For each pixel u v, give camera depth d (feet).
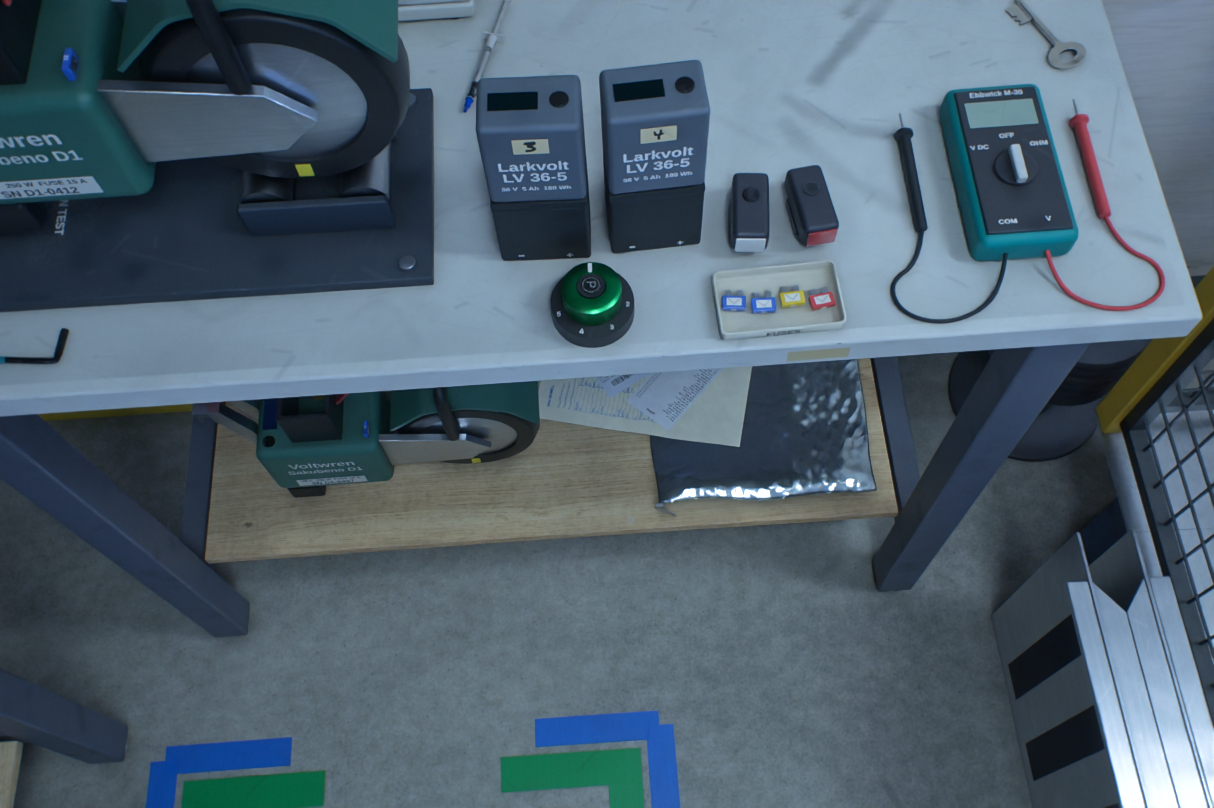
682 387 5.440
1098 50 3.425
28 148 2.757
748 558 5.868
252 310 3.148
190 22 2.589
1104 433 5.156
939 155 3.287
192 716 5.632
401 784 5.461
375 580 5.888
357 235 3.193
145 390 3.061
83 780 5.525
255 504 5.283
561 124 2.684
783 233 3.195
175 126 2.791
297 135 2.843
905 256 3.149
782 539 5.905
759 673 5.620
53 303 3.140
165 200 3.264
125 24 2.705
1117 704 4.310
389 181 3.153
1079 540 4.577
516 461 5.327
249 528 5.234
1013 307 3.070
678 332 3.074
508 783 5.439
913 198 3.191
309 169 3.044
